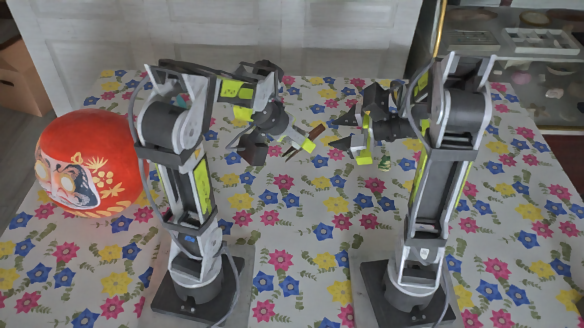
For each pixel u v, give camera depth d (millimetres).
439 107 599
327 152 1145
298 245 930
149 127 542
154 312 797
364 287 843
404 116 852
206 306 792
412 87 627
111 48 1708
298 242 935
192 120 550
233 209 998
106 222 964
